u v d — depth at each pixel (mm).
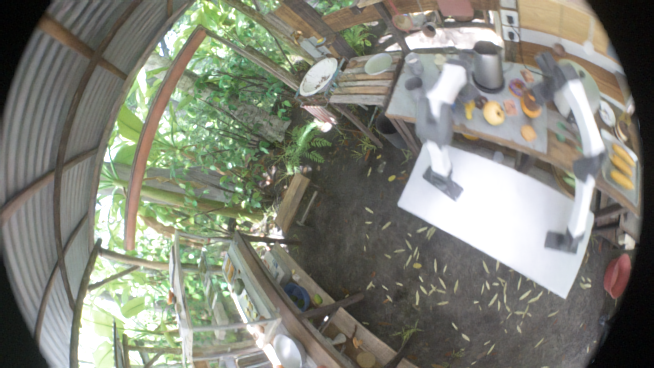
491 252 482
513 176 476
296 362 773
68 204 395
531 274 324
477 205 573
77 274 447
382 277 1463
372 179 1815
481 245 520
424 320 1084
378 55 1030
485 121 568
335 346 1124
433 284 1153
